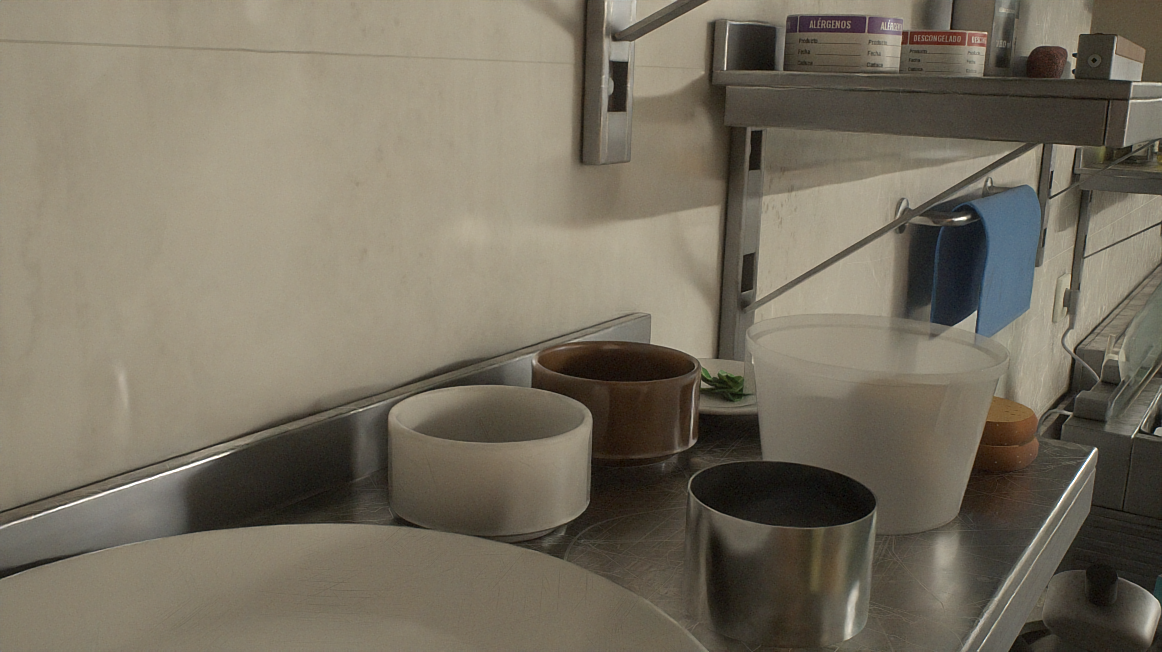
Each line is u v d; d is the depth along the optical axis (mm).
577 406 515
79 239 420
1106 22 1206
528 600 394
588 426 488
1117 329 2592
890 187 1212
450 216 599
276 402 515
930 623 419
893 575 459
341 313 541
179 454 473
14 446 410
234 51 467
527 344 678
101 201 425
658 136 774
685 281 840
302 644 373
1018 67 1564
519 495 464
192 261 464
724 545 399
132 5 424
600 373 640
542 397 534
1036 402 2132
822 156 1033
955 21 1199
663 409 562
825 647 399
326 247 527
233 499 484
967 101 726
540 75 649
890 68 839
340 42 515
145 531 449
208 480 471
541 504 470
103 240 429
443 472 462
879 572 461
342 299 541
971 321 1606
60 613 376
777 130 940
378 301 562
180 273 460
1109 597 827
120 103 426
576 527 497
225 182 472
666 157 788
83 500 423
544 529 472
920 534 501
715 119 842
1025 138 710
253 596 400
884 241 1222
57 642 364
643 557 469
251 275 491
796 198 996
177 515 461
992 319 1330
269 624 386
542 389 576
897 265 1274
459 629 385
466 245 614
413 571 414
